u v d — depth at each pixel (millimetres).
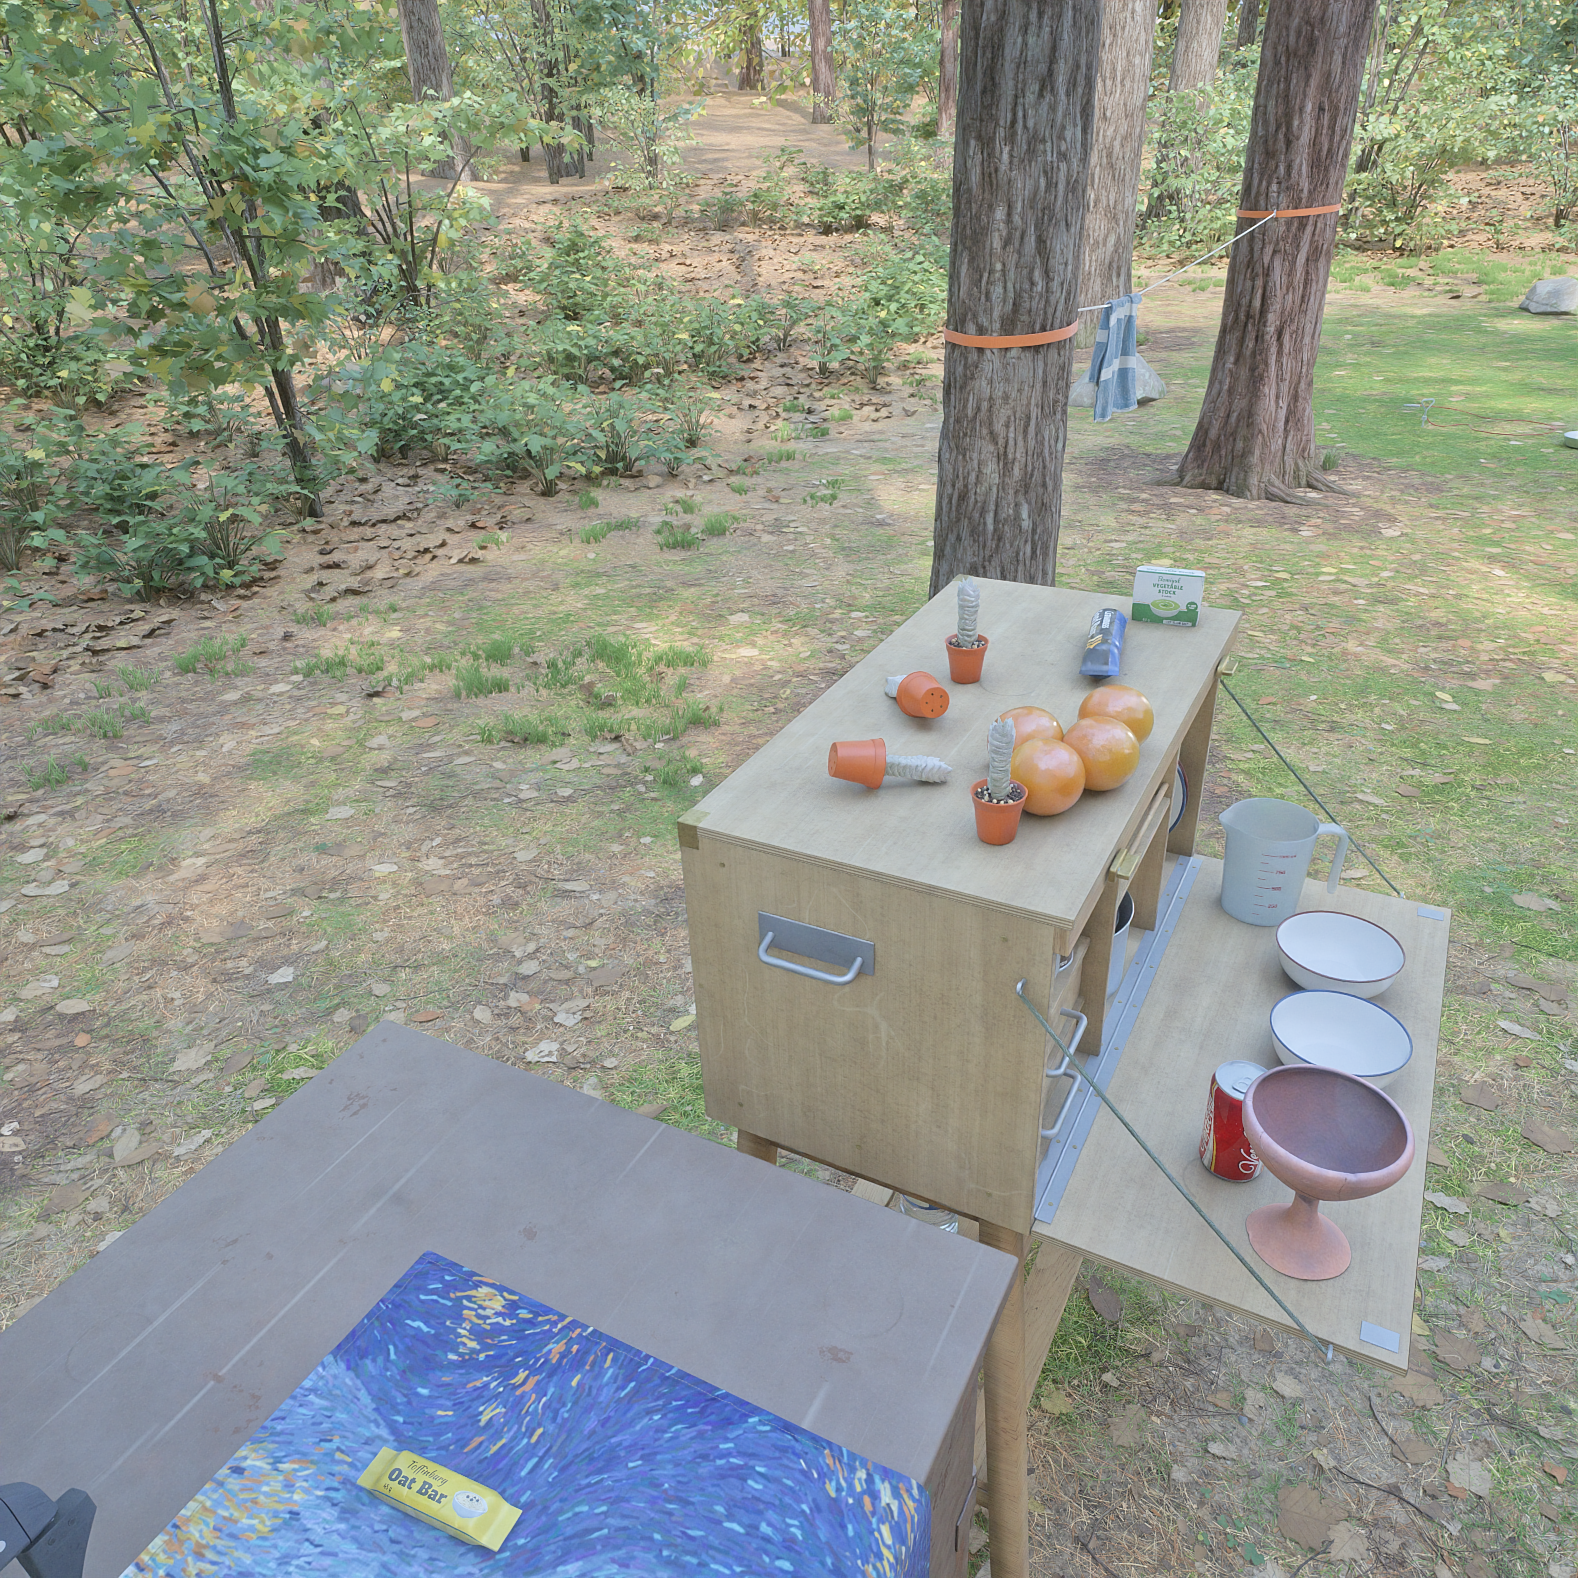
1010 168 2790
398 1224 1116
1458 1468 1756
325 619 4822
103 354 8176
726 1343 996
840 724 1414
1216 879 1810
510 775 3683
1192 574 1599
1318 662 4177
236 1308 1046
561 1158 1177
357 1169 1176
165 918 3089
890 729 1398
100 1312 1049
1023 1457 1491
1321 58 5088
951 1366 970
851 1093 1301
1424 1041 1491
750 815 1240
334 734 3976
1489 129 12984
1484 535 5244
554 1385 968
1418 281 11535
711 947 1300
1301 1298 1185
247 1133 1225
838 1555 848
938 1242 1074
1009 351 2978
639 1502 885
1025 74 2698
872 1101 1291
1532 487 5800
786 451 7010
